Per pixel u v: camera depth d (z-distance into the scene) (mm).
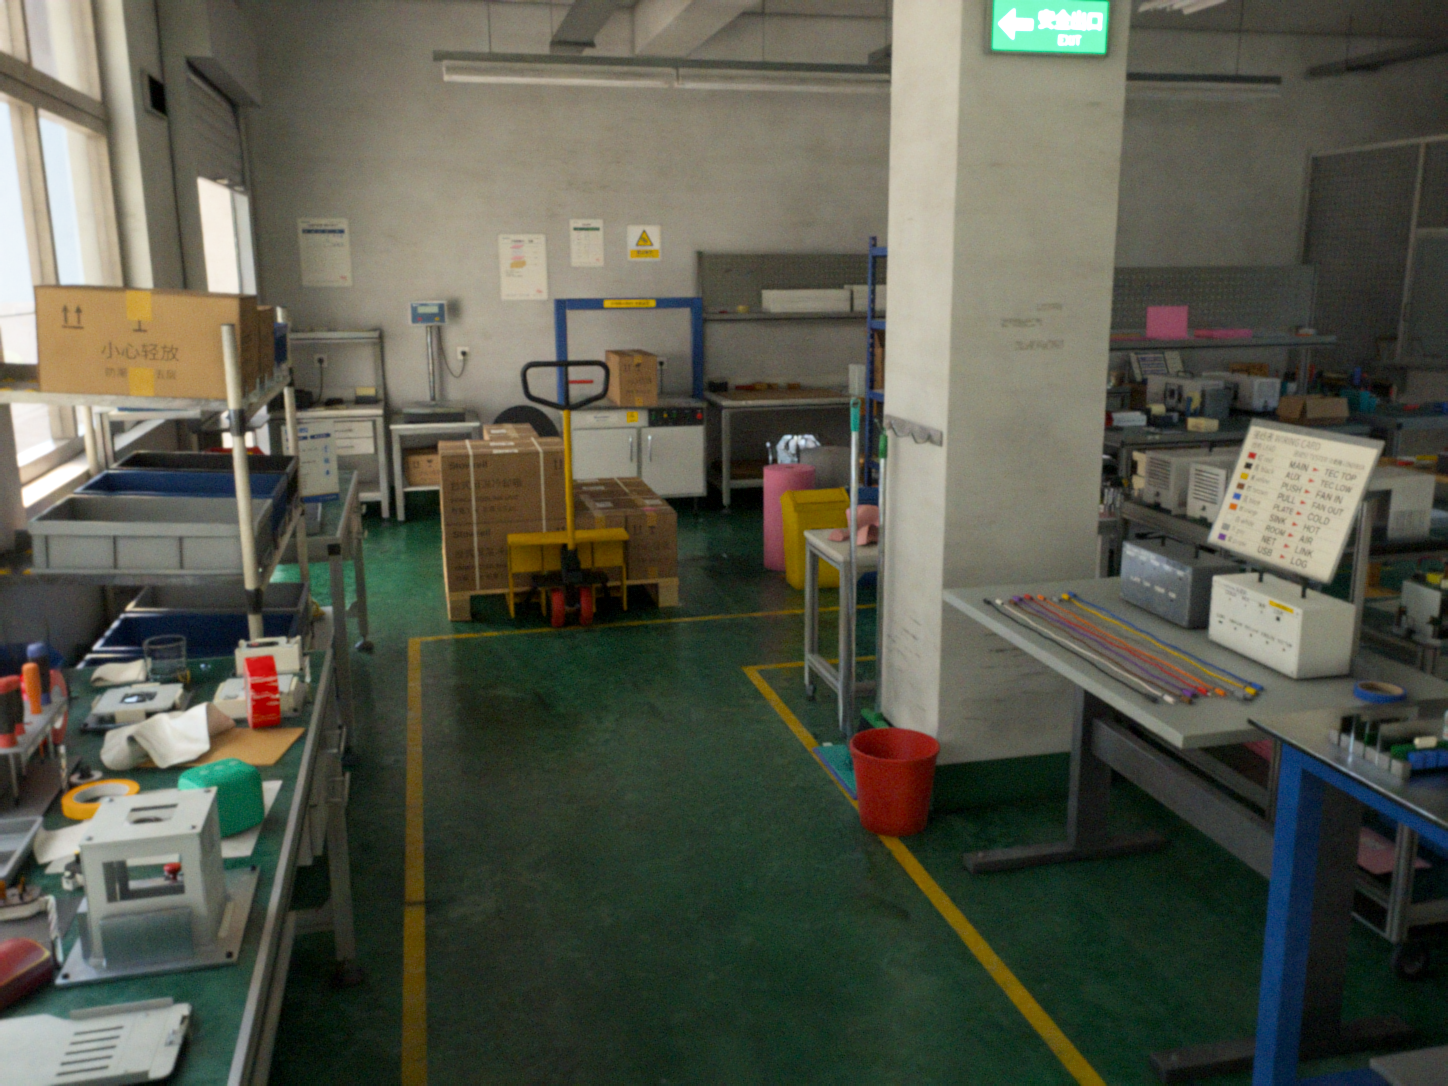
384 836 3676
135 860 1808
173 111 5344
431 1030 2746
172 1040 1363
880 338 8761
